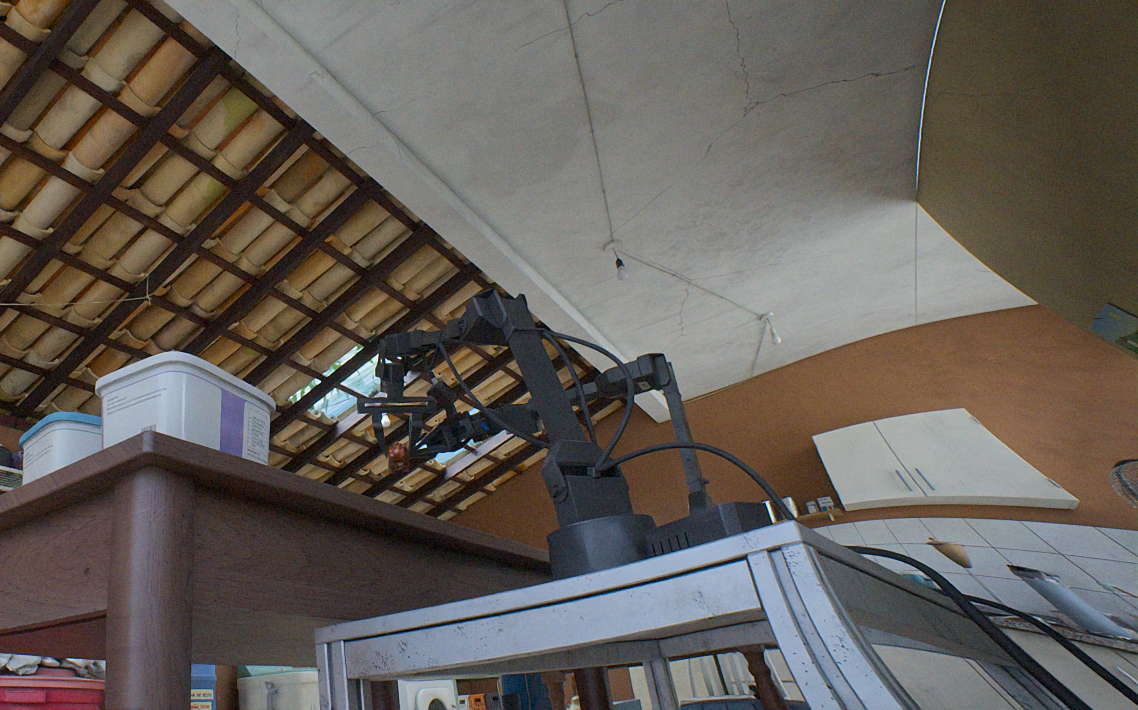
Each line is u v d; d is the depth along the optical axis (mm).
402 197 3149
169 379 689
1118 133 2332
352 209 3427
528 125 2972
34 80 2520
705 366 5272
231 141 3142
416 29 2523
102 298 3526
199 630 770
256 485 684
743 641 1160
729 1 2433
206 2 2247
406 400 1310
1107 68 2231
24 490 698
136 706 520
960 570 4413
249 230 3481
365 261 3866
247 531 696
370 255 3874
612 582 534
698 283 4188
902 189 3471
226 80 2860
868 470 4540
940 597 840
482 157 3128
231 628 770
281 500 734
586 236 3701
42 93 2675
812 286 4306
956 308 4690
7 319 3449
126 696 530
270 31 2396
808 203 3530
